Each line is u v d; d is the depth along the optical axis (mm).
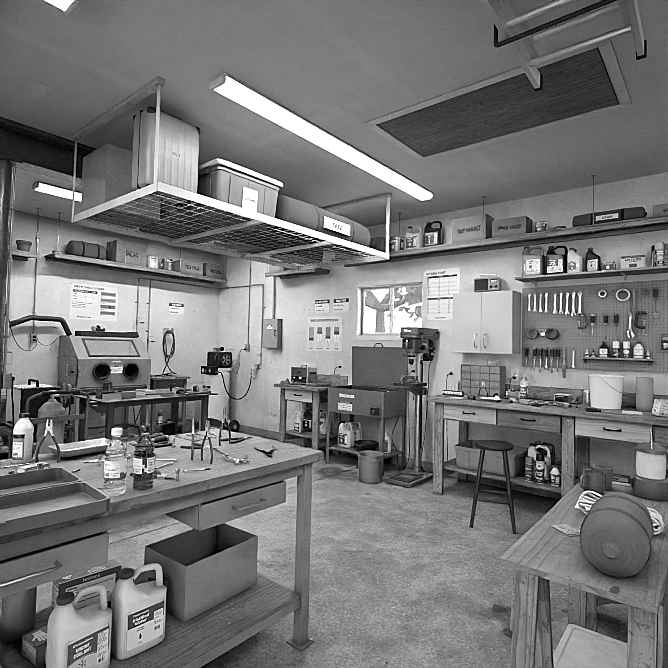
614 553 1210
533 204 4472
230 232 3858
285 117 2927
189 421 6917
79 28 2228
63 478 1551
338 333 5958
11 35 2292
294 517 3618
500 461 4059
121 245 6049
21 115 3108
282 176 4109
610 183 4061
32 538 1262
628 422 3355
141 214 3215
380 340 5542
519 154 3528
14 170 3244
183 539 2180
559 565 1309
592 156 3531
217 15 2117
